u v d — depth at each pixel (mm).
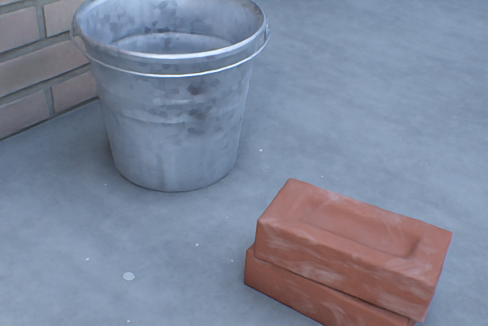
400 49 1453
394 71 1360
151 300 803
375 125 1174
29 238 889
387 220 755
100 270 843
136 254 870
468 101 1262
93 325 768
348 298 735
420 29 1551
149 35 1059
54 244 881
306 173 1041
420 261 698
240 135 1128
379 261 696
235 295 815
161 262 859
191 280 834
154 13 1044
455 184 1032
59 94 1133
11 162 1035
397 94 1276
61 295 805
